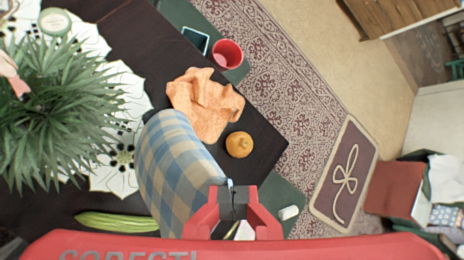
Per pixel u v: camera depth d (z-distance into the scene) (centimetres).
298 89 155.5
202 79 54.8
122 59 51.5
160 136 28.9
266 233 11.4
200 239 11.0
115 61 50.7
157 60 55.3
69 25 44.9
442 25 330.6
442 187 151.6
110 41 50.5
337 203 163.7
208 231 11.5
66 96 32.7
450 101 203.4
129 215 49.1
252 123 66.0
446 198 147.2
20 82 26.7
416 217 143.1
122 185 49.1
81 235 10.1
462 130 178.5
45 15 42.8
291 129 149.3
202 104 56.9
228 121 61.5
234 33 136.4
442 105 208.1
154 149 27.5
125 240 10.1
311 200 151.7
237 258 9.4
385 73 215.9
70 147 35.2
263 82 142.5
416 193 151.1
